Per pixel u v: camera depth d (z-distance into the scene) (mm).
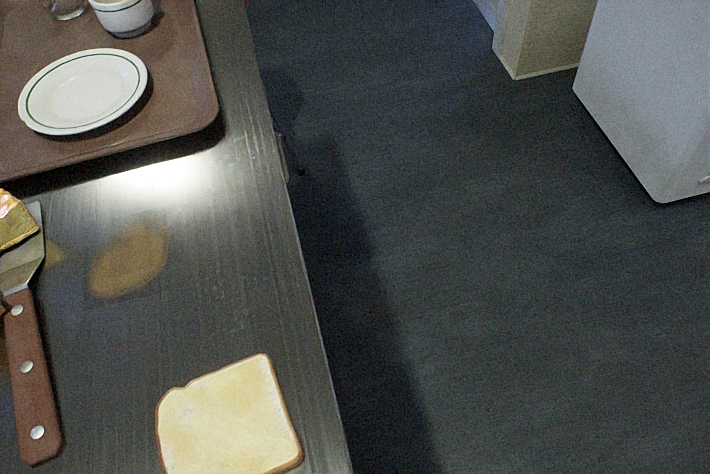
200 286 593
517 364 1457
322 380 524
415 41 2271
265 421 492
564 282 1587
